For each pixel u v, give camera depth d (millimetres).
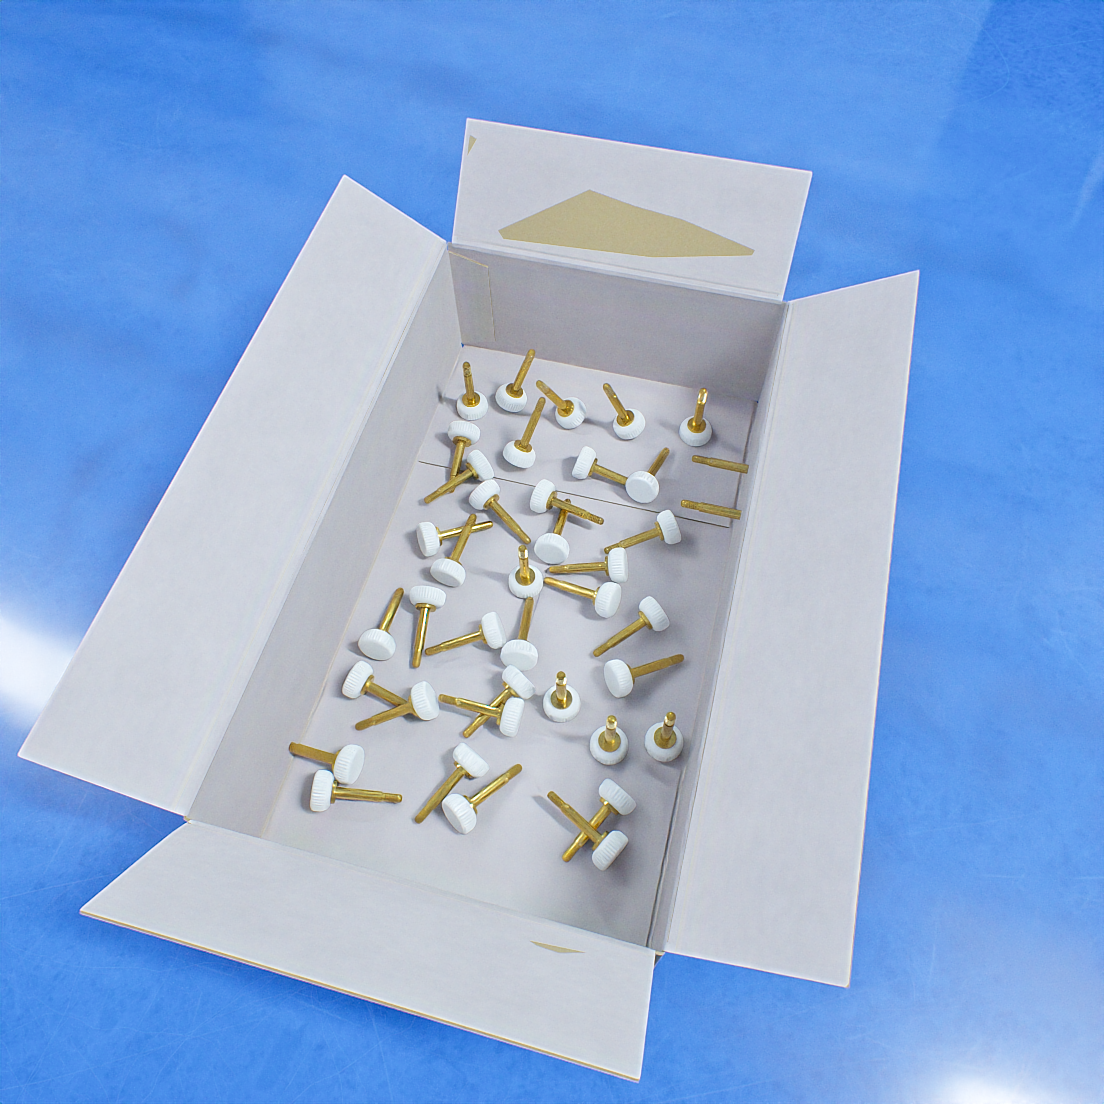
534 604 626
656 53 931
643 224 620
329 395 566
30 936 529
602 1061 348
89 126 889
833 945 383
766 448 554
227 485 516
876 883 534
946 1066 489
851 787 415
